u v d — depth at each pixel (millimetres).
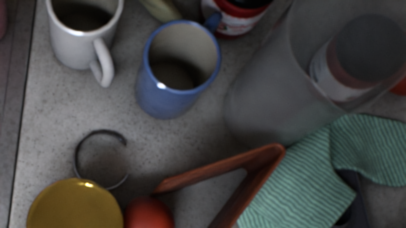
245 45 600
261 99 594
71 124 590
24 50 598
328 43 548
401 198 583
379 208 581
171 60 587
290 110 593
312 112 593
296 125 591
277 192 557
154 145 588
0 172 583
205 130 590
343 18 604
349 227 554
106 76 529
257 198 560
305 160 560
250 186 518
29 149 586
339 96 565
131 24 602
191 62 569
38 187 582
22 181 582
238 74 597
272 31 602
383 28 520
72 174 584
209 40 514
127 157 586
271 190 558
